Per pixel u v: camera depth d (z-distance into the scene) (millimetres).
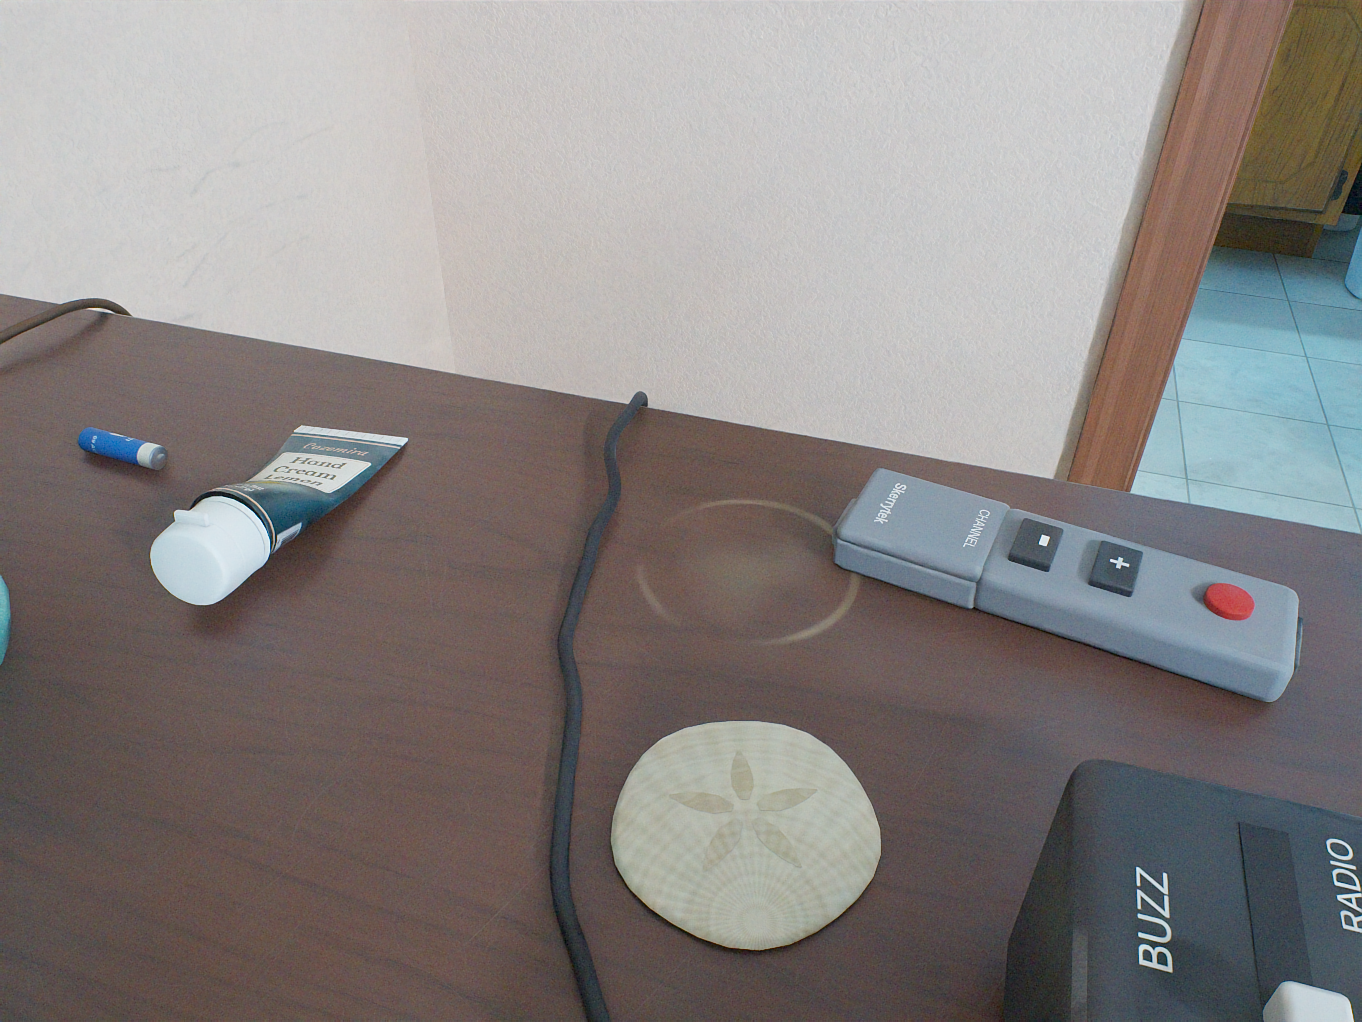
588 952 294
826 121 950
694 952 299
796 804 331
